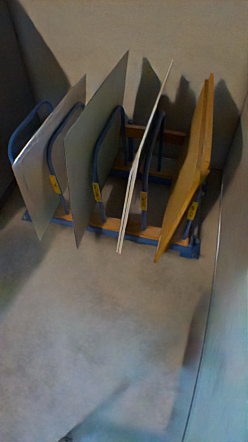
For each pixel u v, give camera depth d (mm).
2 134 1070
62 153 1005
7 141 1119
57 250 1089
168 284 989
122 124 1055
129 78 1046
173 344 857
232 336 587
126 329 896
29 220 1176
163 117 966
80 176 759
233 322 613
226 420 426
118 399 752
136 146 1371
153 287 985
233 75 899
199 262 1035
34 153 765
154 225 1144
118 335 884
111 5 786
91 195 988
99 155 923
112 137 1058
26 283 1004
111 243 1101
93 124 724
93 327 902
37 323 910
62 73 1094
